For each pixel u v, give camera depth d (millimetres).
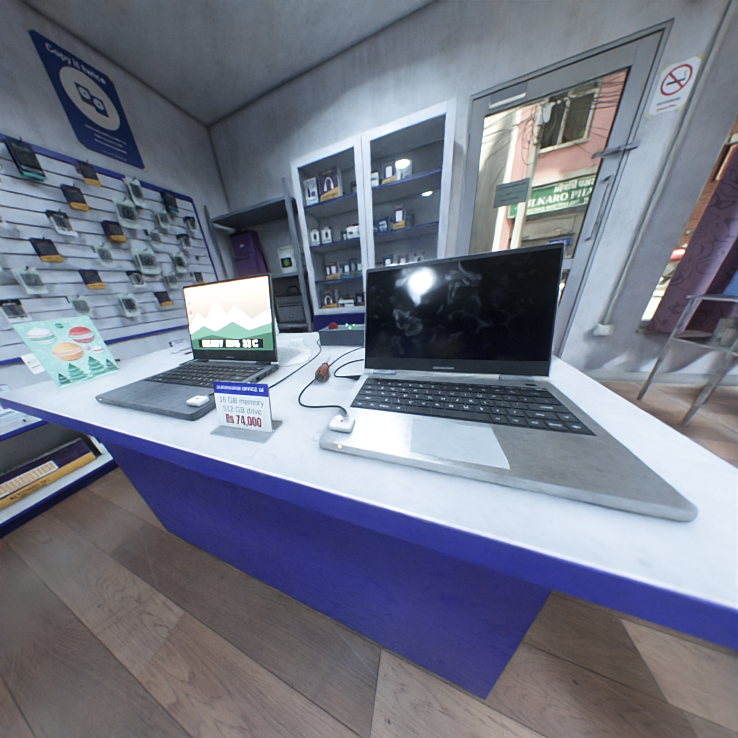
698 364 1531
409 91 1476
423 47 1375
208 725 508
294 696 533
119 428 337
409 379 365
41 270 1195
